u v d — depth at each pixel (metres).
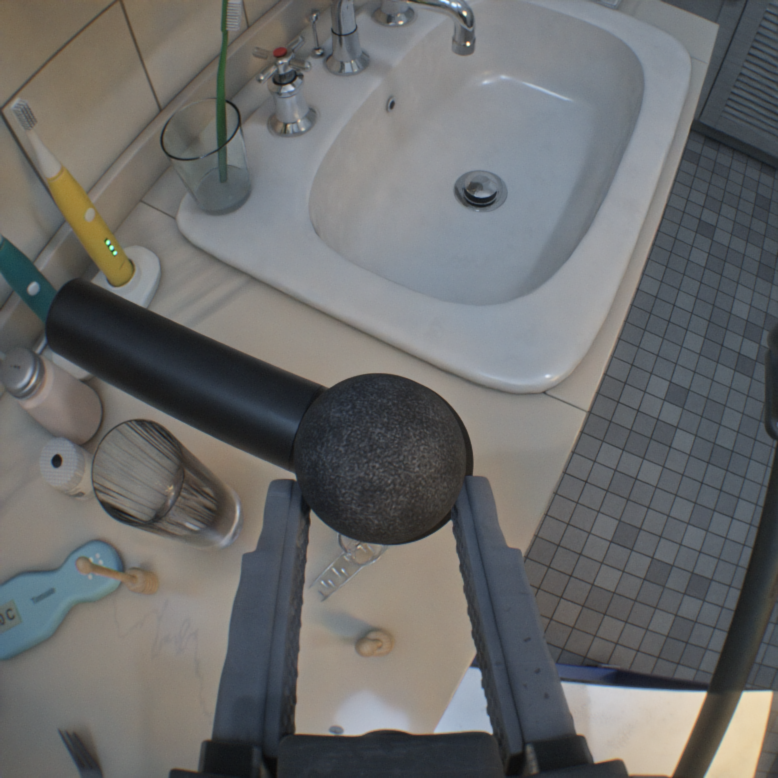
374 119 0.675
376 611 0.406
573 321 0.515
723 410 1.412
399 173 0.748
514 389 0.488
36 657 0.344
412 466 0.150
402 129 0.744
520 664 0.116
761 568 0.317
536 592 1.190
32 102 0.399
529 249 0.709
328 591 0.411
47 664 0.343
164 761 0.321
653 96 0.664
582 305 0.523
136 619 0.380
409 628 0.401
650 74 0.685
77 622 0.369
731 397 1.430
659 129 0.637
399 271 0.684
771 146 1.717
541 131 0.805
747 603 0.319
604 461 1.341
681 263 1.617
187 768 0.321
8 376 0.359
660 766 0.453
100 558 0.388
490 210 0.737
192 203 0.557
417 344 0.498
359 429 0.150
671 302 1.555
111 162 0.529
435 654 0.392
